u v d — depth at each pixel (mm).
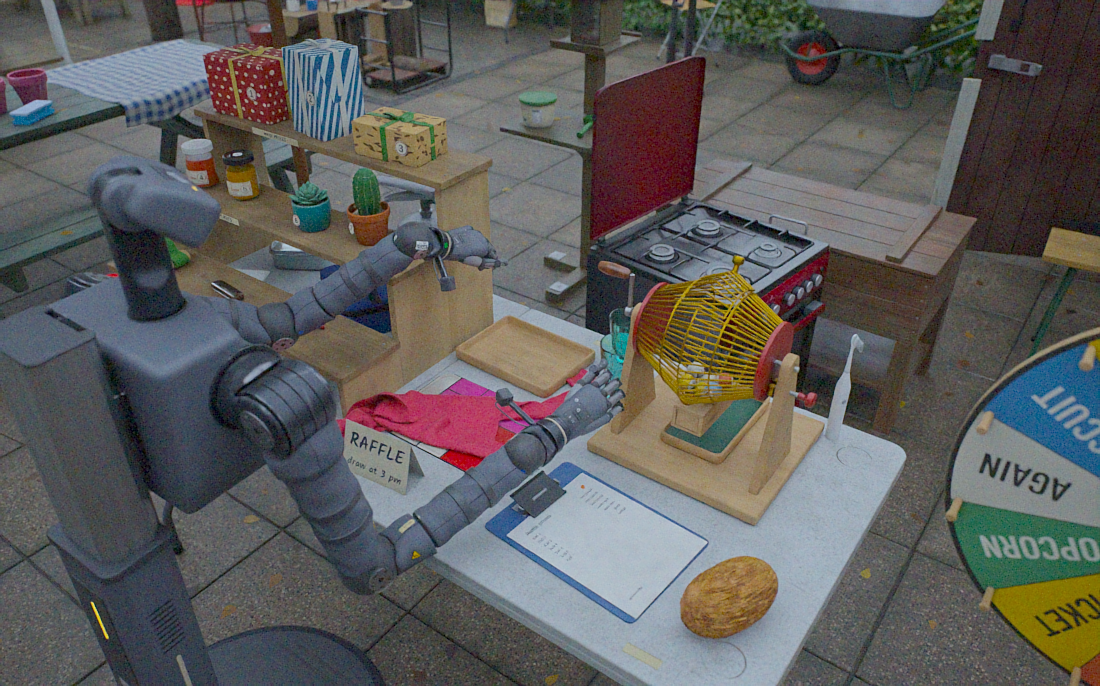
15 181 4759
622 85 2302
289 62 1887
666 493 1568
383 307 1996
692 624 1264
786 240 2530
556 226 4206
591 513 1519
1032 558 1117
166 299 1168
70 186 4691
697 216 2678
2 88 3371
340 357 1729
